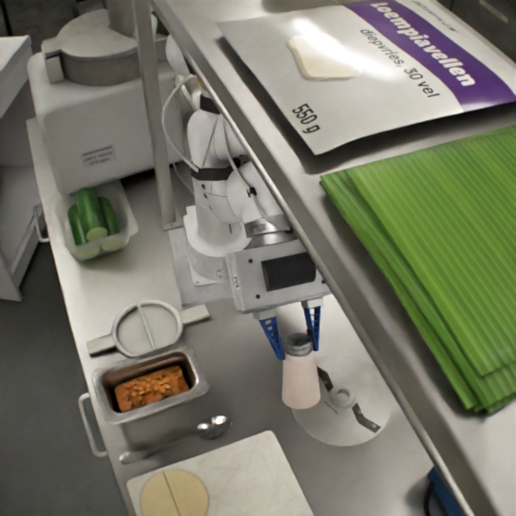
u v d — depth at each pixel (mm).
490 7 2257
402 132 483
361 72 507
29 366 2056
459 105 491
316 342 867
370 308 375
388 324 364
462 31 585
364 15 578
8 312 2206
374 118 472
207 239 1101
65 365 2062
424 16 587
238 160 887
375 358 430
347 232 412
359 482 907
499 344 335
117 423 909
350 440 949
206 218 1058
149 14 897
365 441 952
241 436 963
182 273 1167
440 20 589
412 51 535
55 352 2096
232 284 859
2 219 2305
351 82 499
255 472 904
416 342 355
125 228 1222
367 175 427
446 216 401
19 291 2212
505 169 434
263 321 841
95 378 958
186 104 1536
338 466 926
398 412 986
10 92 1955
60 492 1758
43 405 1958
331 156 463
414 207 407
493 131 472
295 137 478
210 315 1117
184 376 1024
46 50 1132
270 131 483
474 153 445
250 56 541
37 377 2028
